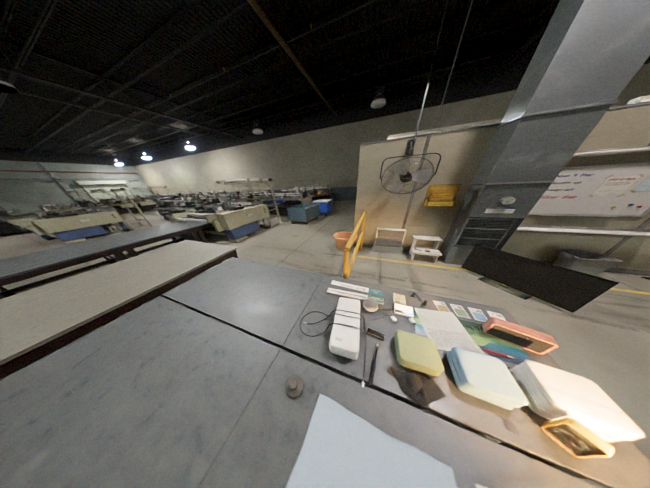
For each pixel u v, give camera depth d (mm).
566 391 510
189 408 603
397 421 540
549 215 1975
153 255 2065
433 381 636
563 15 1240
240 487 439
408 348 710
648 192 1635
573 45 1209
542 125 1463
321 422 546
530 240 2230
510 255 1807
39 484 462
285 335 870
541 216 2050
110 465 487
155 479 459
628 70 1184
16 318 1112
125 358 799
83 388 685
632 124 1470
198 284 1381
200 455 495
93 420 586
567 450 464
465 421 531
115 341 894
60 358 819
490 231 2089
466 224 2208
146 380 701
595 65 1220
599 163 1657
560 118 1407
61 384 705
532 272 1682
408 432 516
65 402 642
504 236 2045
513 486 418
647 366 1106
